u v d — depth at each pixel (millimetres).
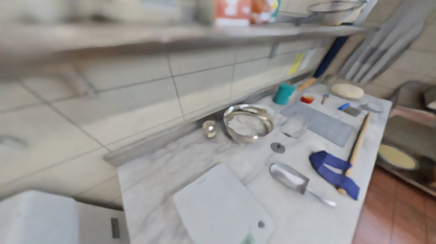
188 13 321
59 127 309
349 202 417
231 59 524
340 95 985
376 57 1341
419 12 1067
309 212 390
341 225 368
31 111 264
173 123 542
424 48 1124
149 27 128
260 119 639
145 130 473
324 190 443
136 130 449
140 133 468
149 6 176
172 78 413
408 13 1105
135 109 400
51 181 375
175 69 401
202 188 413
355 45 1429
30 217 284
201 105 583
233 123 618
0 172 292
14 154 269
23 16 118
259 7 299
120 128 407
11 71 75
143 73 351
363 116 808
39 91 254
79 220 394
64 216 353
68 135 330
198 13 241
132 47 103
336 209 399
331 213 390
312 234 350
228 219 354
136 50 106
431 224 1059
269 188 439
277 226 360
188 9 316
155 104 433
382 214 1098
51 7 129
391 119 1467
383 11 1199
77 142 354
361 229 1011
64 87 272
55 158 344
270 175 476
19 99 244
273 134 645
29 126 275
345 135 658
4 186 312
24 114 260
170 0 188
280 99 838
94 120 347
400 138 1479
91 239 397
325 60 1313
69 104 294
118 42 96
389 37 1222
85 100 294
